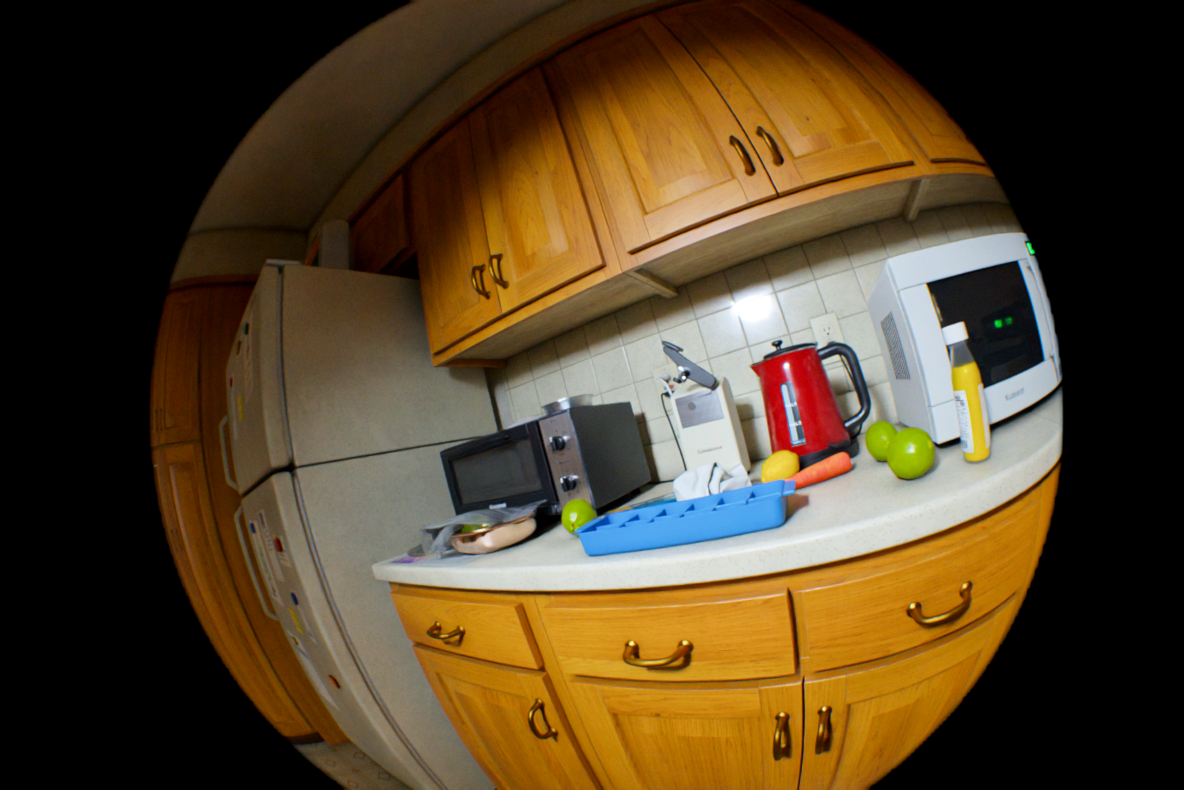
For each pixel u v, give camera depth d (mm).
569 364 1252
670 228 745
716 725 453
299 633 821
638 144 756
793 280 928
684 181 723
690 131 701
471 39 871
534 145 887
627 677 508
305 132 918
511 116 913
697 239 742
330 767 700
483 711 689
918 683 310
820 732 338
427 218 1085
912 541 347
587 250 833
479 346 1137
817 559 381
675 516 544
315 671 844
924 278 434
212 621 705
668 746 486
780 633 405
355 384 933
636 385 1154
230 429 1031
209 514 939
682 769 476
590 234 827
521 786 691
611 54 756
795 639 416
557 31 810
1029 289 304
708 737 454
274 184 1088
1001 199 481
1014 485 254
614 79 762
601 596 541
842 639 368
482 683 669
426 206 1088
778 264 941
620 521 635
